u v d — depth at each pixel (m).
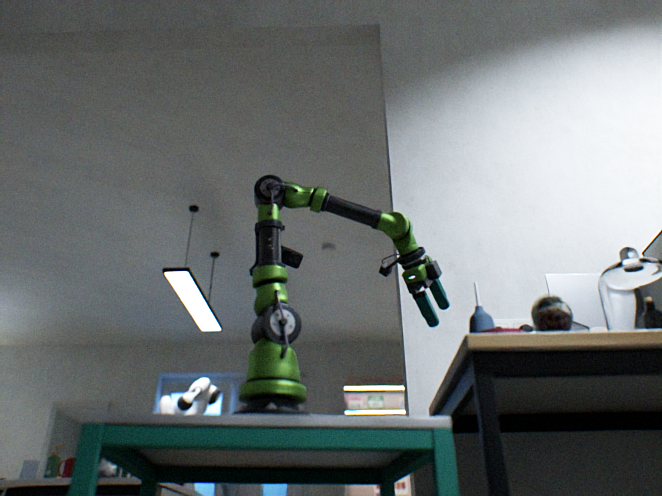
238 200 4.214
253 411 1.083
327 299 5.830
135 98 3.273
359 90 3.225
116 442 0.863
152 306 5.961
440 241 1.851
